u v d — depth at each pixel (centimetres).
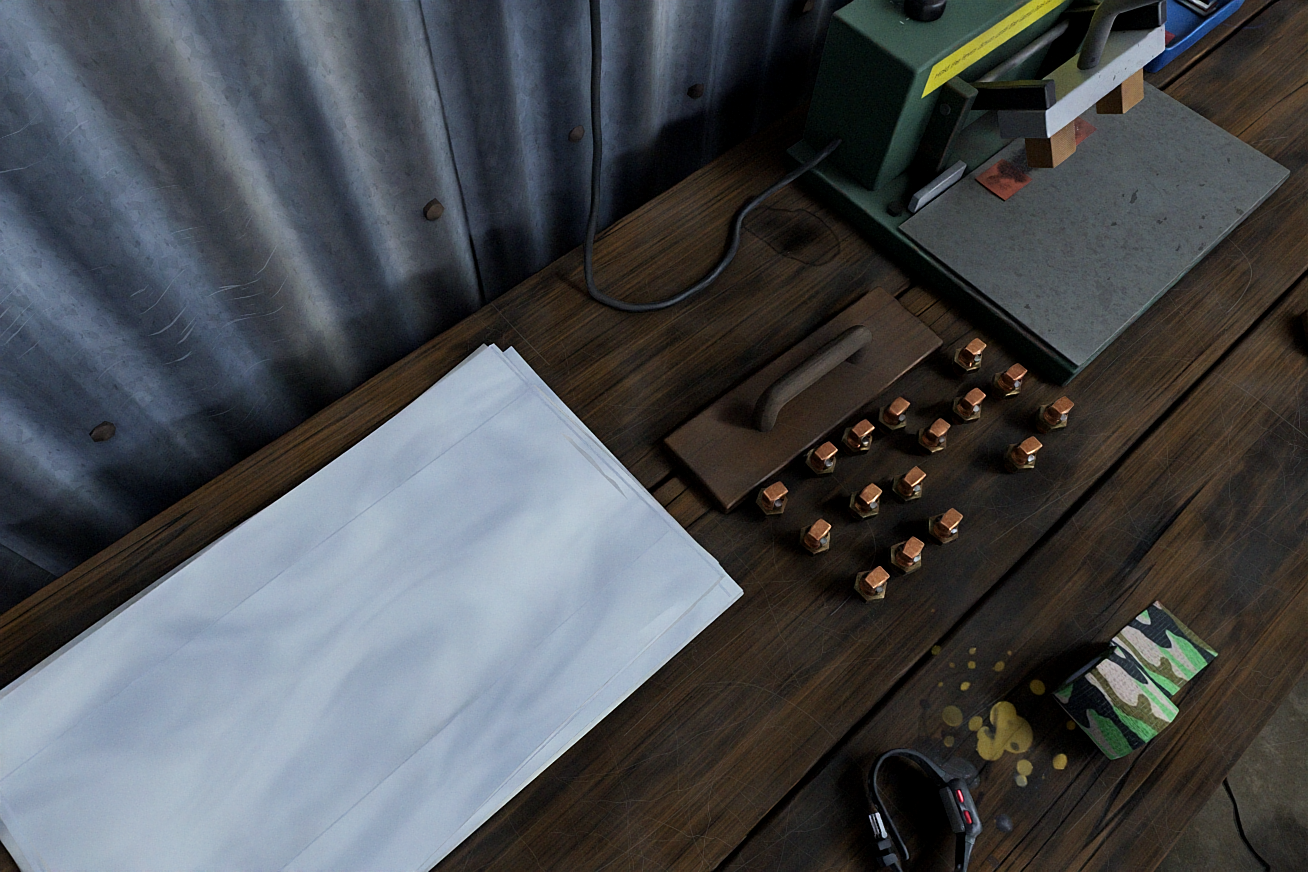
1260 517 64.9
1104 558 63.0
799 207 78.4
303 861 51.6
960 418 66.5
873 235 76.4
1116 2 65.1
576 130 76.7
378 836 52.4
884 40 66.7
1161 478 66.3
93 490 70.2
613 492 63.8
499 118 69.6
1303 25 92.6
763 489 63.0
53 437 63.5
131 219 55.4
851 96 71.6
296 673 57.1
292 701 56.2
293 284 68.8
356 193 67.4
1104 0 66.0
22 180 48.5
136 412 66.8
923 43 66.6
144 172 54.0
